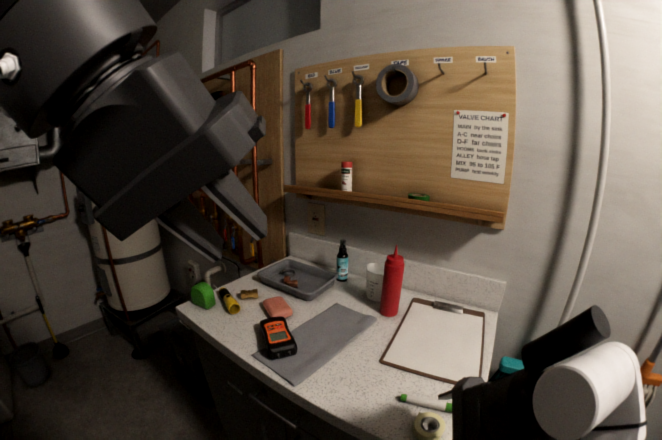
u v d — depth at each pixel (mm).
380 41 738
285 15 1027
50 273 1466
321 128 931
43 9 52
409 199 726
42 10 52
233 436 914
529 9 463
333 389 489
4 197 1130
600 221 494
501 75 561
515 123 575
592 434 145
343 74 829
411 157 772
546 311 623
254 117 138
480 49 571
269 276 961
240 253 1218
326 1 797
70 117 93
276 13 1051
